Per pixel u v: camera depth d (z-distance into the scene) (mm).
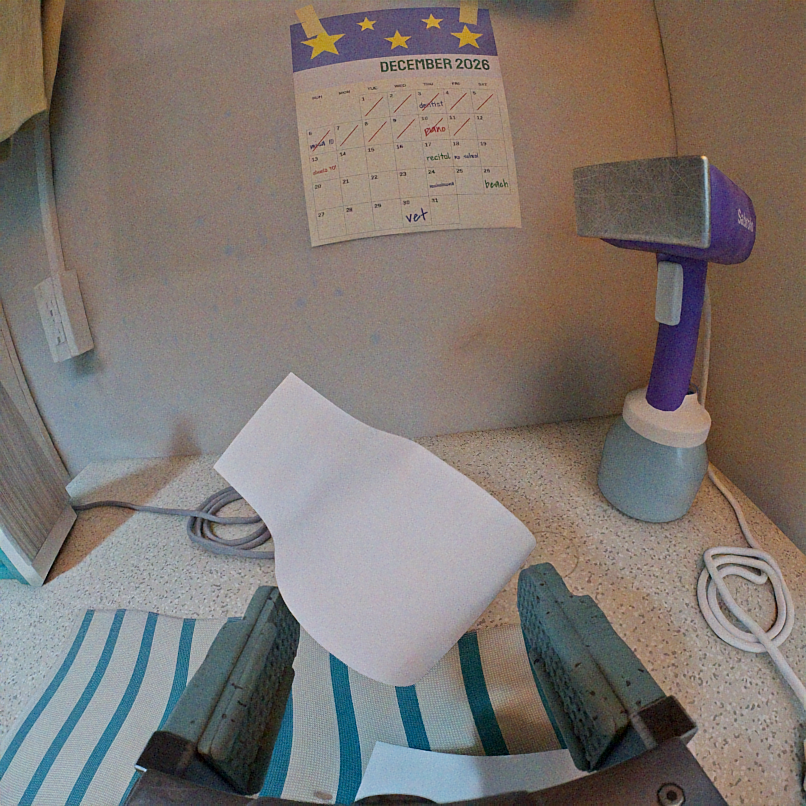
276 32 189
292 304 337
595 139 255
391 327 353
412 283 333
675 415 210
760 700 78
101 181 238
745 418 246
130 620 175
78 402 369
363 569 95
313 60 212
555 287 337
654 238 136
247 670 65
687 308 178
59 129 187
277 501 160
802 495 165
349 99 239
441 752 113
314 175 276
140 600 196
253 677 64
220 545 247
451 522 97
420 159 274
